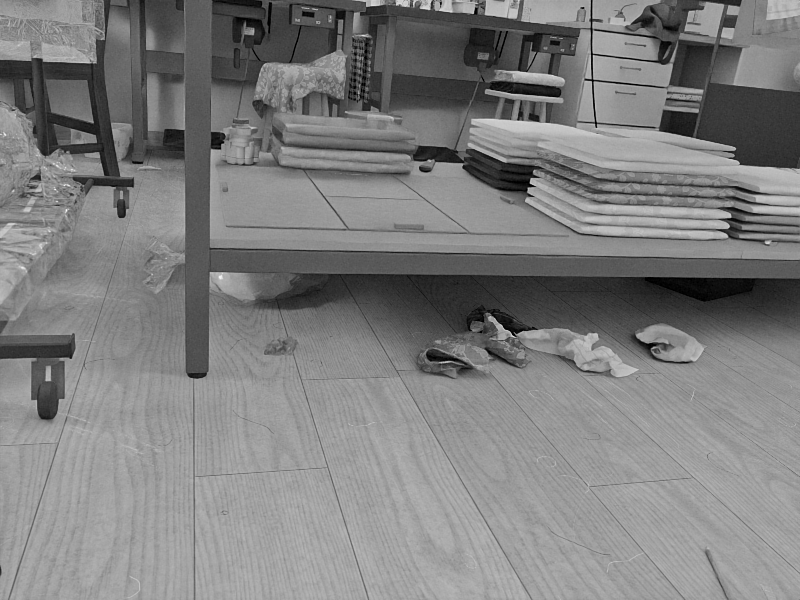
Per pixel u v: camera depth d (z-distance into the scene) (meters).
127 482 0.954
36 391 1.071
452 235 1.363
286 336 1.470
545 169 1.701
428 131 3.916
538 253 1.358
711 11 4.114
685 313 1.878
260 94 3.015
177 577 0.800
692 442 1.217
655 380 1.448
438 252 1.301
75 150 2.428
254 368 1.315
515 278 2.022
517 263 1.347
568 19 3.902
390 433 1.144
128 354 1.317
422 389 1.304
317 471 1.023
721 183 1.508
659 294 2.017
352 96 3.404
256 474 1.001
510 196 1.810
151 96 3.477
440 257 1.299
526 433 1.189
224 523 0.895
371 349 1.451
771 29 1.214
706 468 1.141
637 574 0.883
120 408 1.133
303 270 1.237
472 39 3.589
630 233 1.489
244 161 1.838
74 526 0.862
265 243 1.207
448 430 1.172
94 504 0.905
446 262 1.306
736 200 1.619
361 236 1.288
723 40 3.615
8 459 0.976
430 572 0.849
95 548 0.830
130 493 0.933
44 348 1.052
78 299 1.545
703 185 1.502
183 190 2.658
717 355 1.615
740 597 0.863
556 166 1.611
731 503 1.053
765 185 1.556
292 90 2.942
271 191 1.552
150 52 3.286
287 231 1.269
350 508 0.950
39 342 1.052
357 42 3.314
